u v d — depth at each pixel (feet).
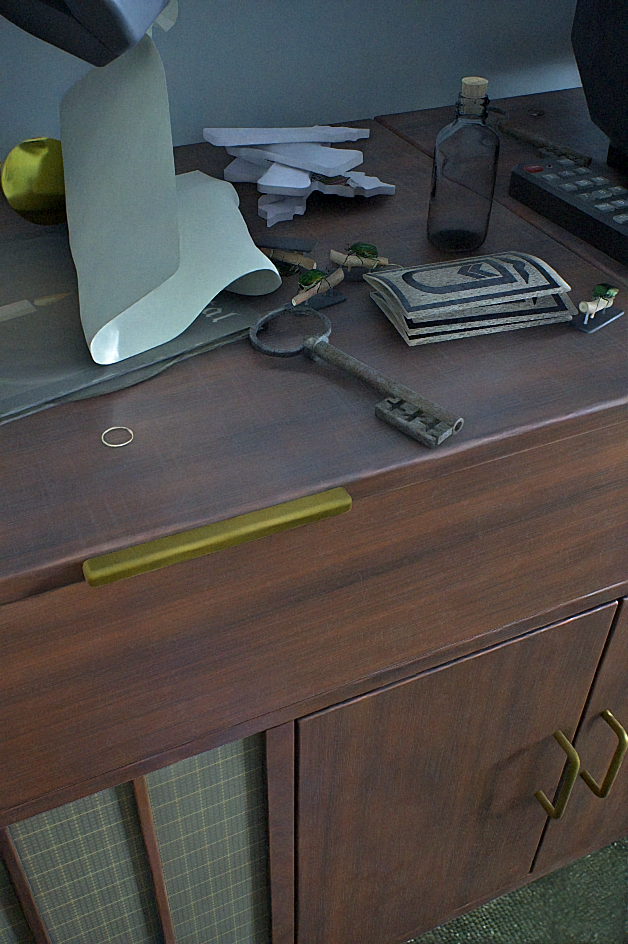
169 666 1.449
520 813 2.390
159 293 1.698
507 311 1.650
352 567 1.496
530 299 1.674
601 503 1.693
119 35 1.376
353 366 1.518
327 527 1.412
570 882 3.416
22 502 1.290
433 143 2.423
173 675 1.466
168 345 1.585
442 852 2.327
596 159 2.345
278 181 2.006
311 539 1.413
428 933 3.266
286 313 1.662
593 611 1.919
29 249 1.869
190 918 2.015
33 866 1.648
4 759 1.415
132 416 1.453
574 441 1.547
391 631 1.652
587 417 1.490
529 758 2.212
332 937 2.352
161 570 1.316
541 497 1.602
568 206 1.983
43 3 1.350
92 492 1.308
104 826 1.668
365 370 1.506
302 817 1.913
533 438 1.464
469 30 2.612
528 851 2.576
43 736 1.421
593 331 1.669
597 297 1.774
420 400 1.444
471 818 2.278
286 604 1.480
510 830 2.430
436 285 1.639
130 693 1.448
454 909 2.600
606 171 2.282
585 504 1.673
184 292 1.667
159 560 1.229
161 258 1.326
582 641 1.973
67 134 1.789
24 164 1.923
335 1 2.402
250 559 1.381
